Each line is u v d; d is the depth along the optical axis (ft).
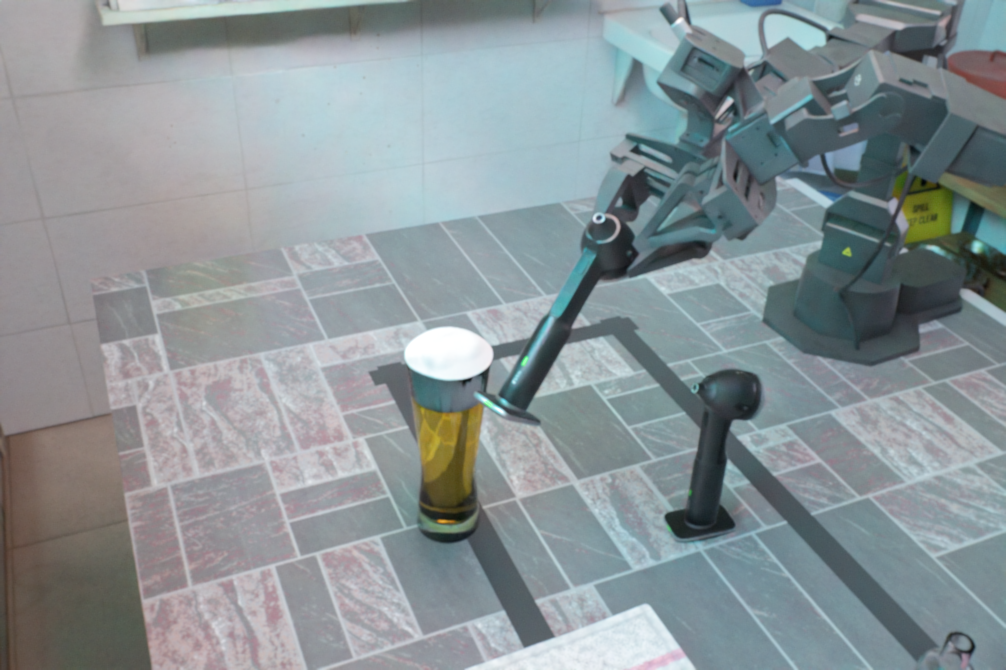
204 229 6.990
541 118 7.639
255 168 6.906
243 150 6.802
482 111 7.397
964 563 3.219
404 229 5.031
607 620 2.956
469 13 6.947
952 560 3.228
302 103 6.796
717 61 2.264
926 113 2.208
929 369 4.140
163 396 3.814
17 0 5.767
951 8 3.466
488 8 6.985
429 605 2.999
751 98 2.344
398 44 6.855
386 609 2.981
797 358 4.176
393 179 7.394
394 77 6.970
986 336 4.370
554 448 3.633
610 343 4.224
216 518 3.276
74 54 6.045
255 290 4.488
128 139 6.446
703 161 2.736
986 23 9.022
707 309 4.481
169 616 2.931
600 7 7.342
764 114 2.316
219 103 6.564
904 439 3.745
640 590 3.077
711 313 4.454
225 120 6.641
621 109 7.899
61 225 6.563
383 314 4.356
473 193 7.747
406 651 2.855
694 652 2.886
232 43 6.394
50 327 6.909
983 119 2.171
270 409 3.769
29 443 7.151
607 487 3.466
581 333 4.279
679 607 3.025
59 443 7.162
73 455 7.059
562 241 4.980
